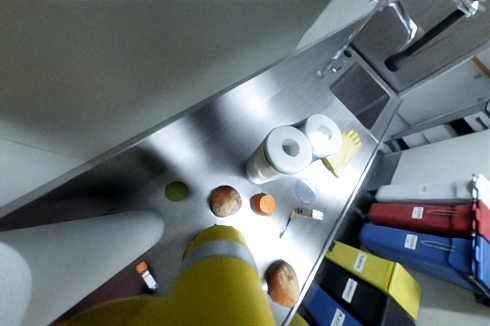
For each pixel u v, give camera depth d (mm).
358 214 1603
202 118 273
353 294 909
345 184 496
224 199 301
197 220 329
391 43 721
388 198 1294
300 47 380
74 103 121
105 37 104
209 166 374
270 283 306
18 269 91
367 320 774
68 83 109
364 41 783
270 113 490
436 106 2157
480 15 529
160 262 287
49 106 111
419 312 822
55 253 109
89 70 112
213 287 64
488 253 678
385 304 768
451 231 834
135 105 163
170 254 296
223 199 302
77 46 98
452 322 724
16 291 88
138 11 106
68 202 189
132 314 50
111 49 112
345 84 900
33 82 96
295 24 275
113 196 258
